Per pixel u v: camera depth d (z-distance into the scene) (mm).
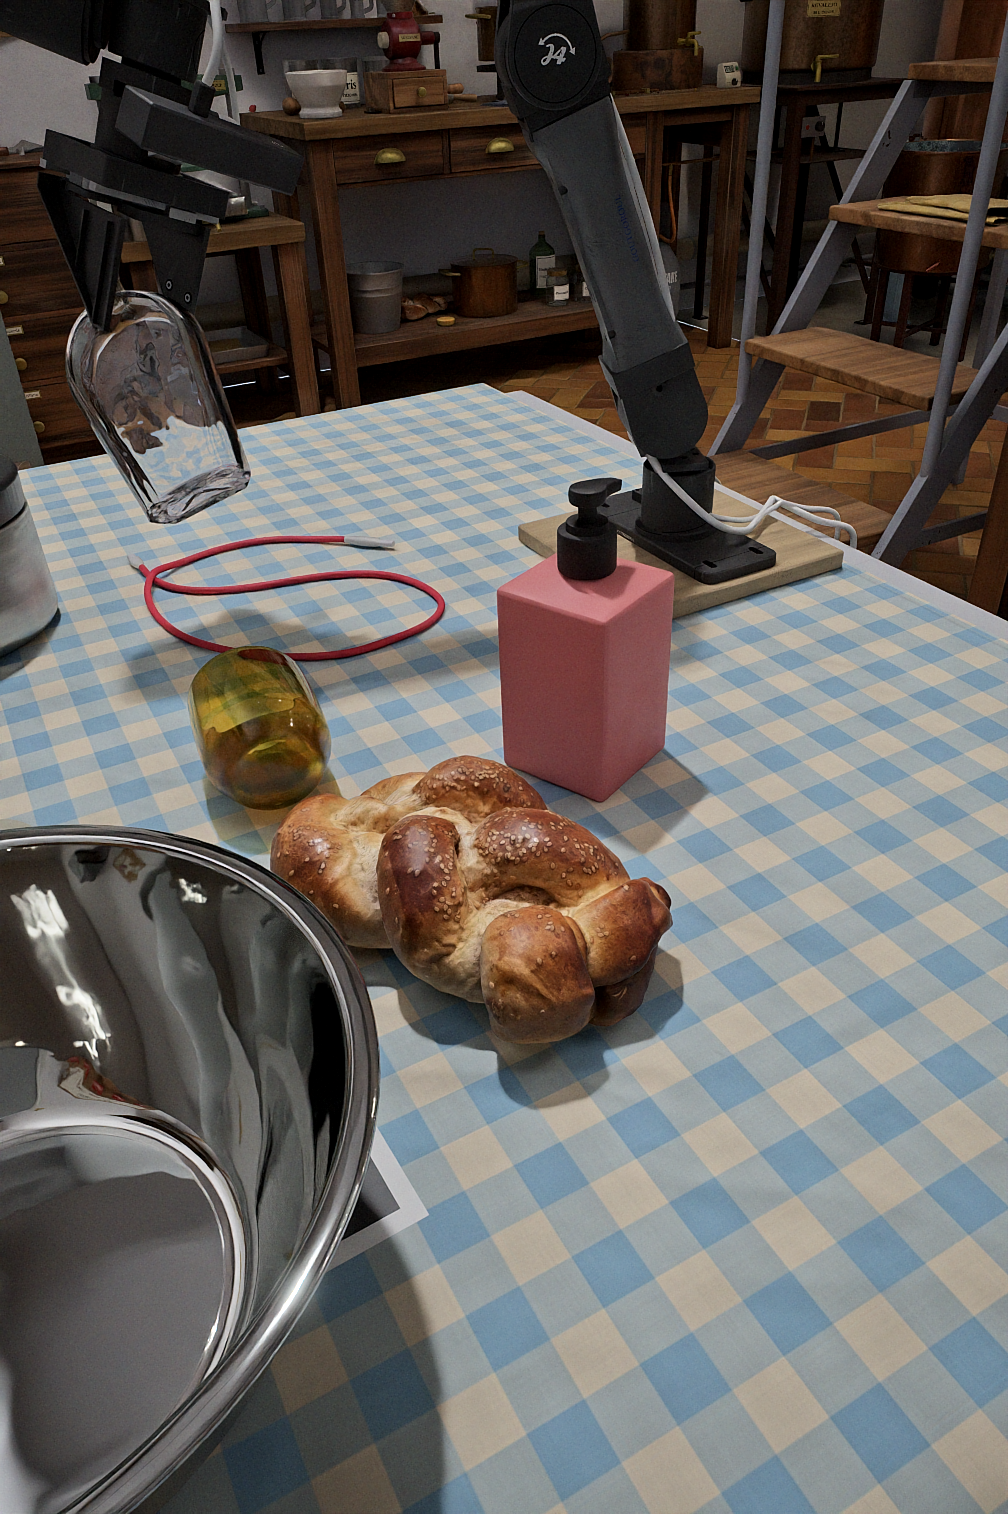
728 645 807
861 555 938
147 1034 475
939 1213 423
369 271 3765
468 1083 483
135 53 676
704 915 567
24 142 3178
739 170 3890
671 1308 396
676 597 841
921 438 3280
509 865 512
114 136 698
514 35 682
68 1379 382
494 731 722
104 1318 400
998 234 1978
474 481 1115
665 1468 352
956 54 3864
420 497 1083
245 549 991
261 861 618
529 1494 348
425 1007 521
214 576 944
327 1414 370
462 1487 350
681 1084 478
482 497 1077
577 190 751
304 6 3480
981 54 3757
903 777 662
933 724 709
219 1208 435
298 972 410
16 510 812
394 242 4080
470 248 4230
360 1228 427
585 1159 449
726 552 884
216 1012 459
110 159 673
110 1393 377
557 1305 398
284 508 1072
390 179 3347
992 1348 380
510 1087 481
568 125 723
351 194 3922
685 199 4564
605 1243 418
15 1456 362
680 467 872
